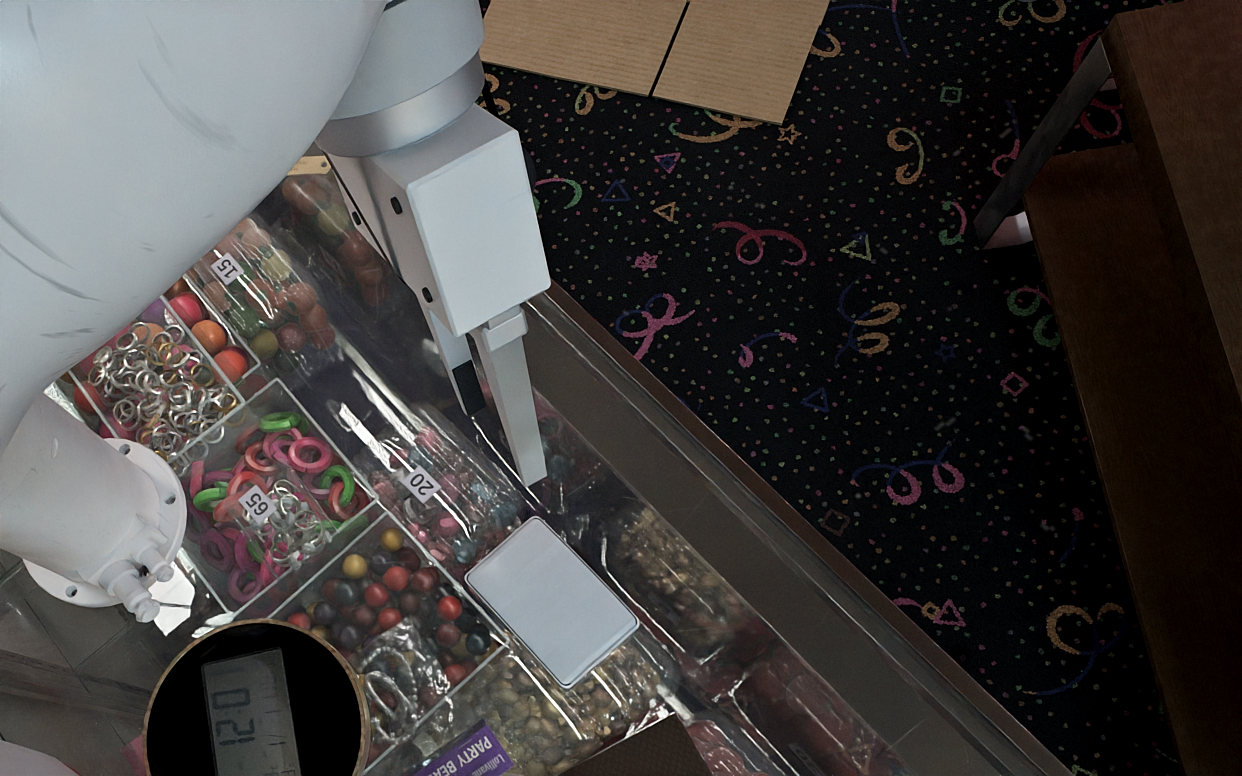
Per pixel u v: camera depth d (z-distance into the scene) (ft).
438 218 1.001
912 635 1.769
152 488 2.045
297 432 3.232
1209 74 3.713
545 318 2.077
